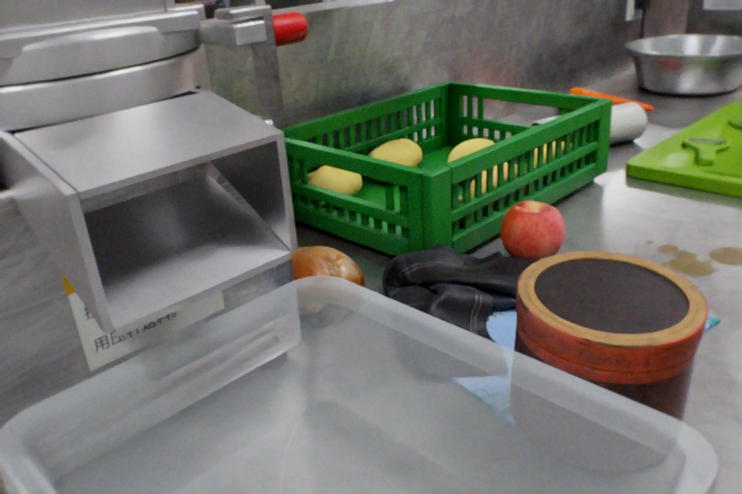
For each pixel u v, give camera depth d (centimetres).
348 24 99.5
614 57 162.3
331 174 89.5
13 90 37.6
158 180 45.4
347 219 81.4
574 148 89.8
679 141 105.5
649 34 172.8
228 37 44.5
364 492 45.2
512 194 81.5
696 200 88.1
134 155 36.4
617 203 89.0
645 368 40.8
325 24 96.4
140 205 44.0
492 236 79.5
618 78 161.3
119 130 38.8
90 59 39.1
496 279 64.7
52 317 42.6
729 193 88.6
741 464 45.2
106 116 40.2
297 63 94.5
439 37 114.7
